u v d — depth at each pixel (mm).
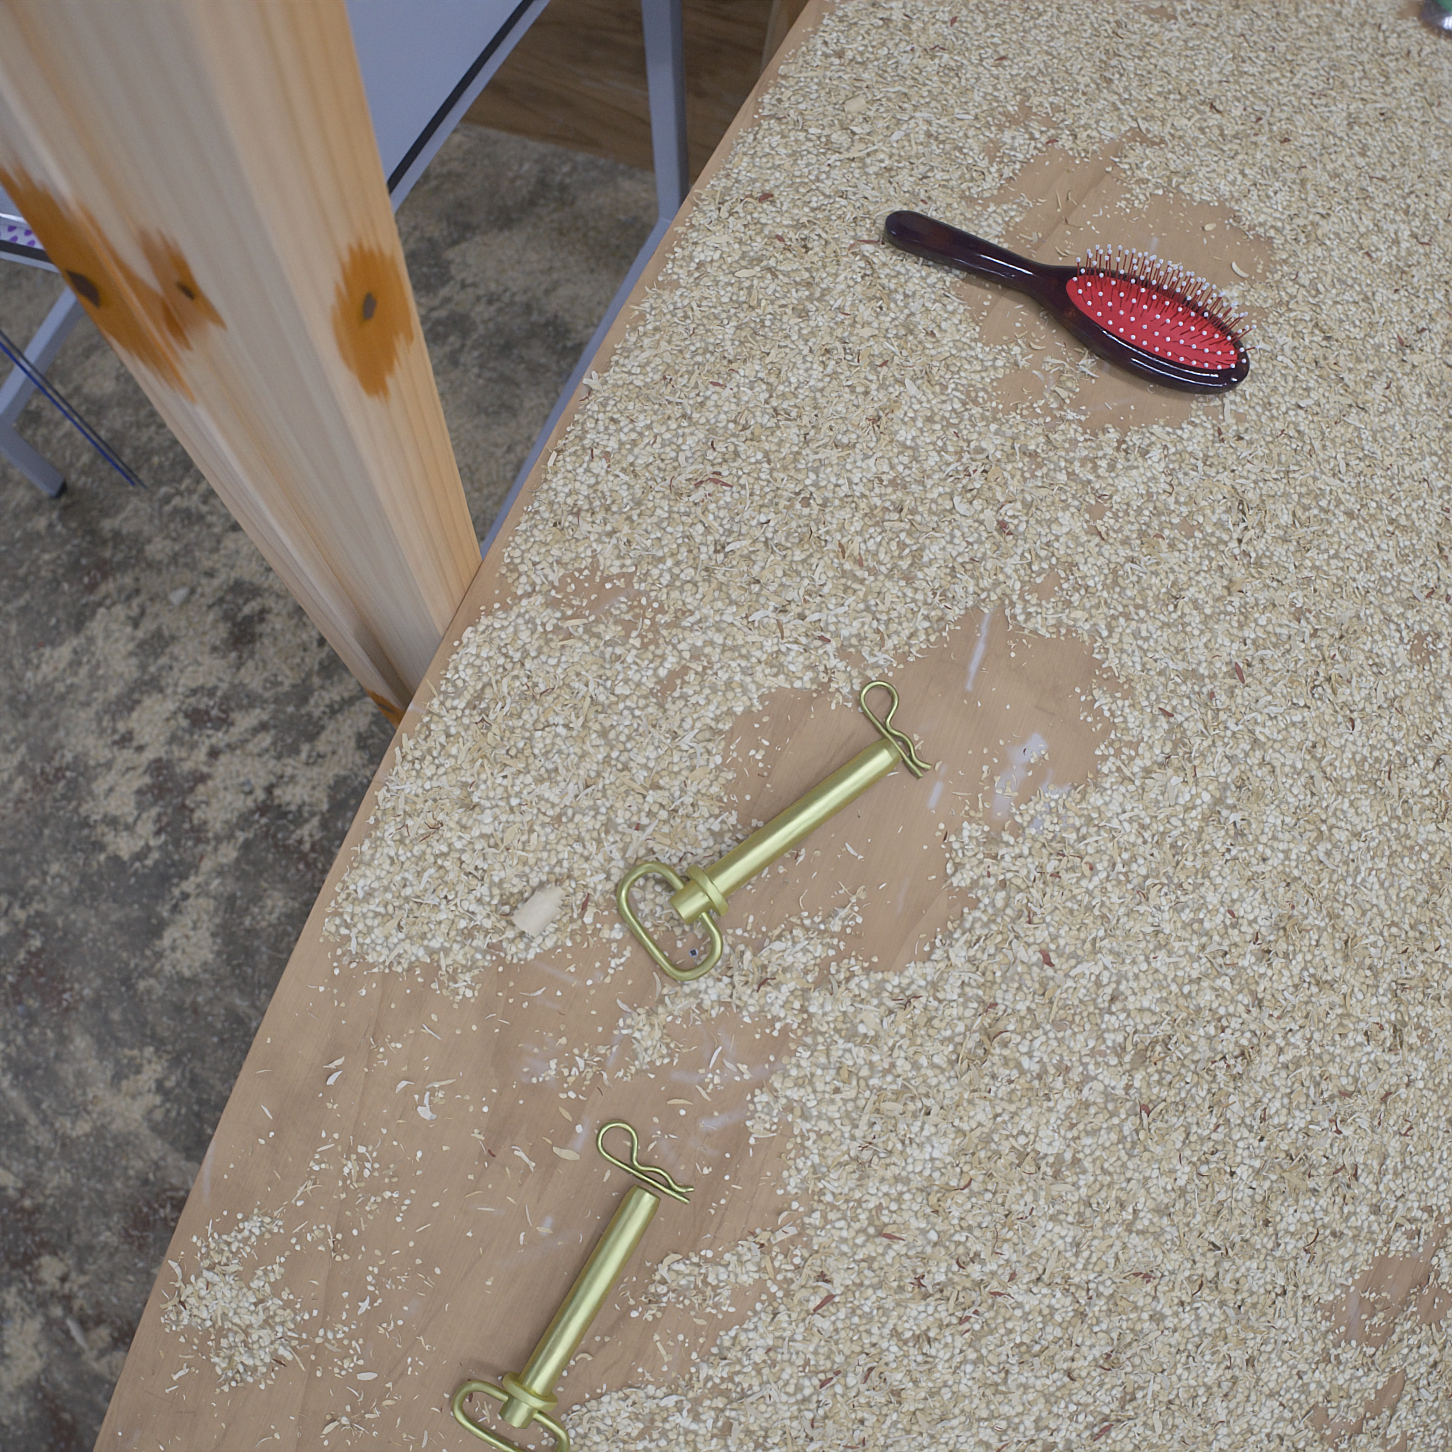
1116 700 557
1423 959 515
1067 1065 511
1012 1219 490
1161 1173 494
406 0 625
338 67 236
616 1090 512
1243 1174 491
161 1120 1340
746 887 535
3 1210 1302
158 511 1565
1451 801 536
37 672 1503
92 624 1518
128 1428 464
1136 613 568
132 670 1501
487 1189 500
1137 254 629
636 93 1542
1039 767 548
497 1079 513
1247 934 523
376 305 323
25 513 1572
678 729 553
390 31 627
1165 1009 515
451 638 569
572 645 567
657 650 565
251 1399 471
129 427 1606
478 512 1550
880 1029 513
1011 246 629
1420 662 560
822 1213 496
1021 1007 517
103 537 1557
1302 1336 469
